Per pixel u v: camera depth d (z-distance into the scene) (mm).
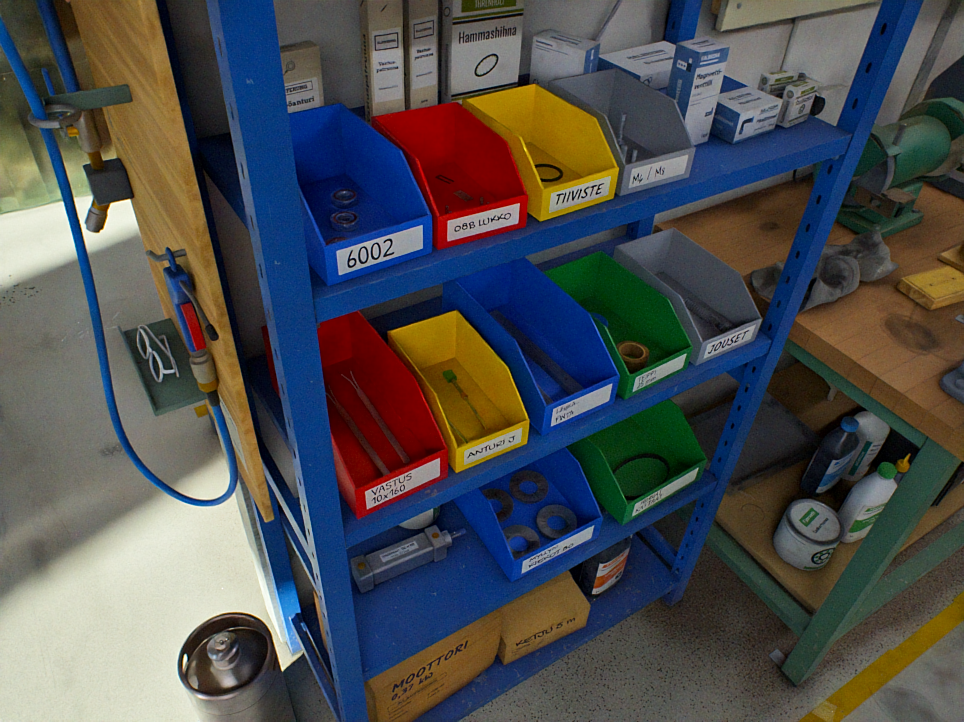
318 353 764
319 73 926
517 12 1007
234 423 1023
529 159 828
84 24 988
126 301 2748
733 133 1015
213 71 948
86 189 3338
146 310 2714
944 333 1356
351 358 1230
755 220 1630
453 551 1413
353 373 1203
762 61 1501
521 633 1607
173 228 905
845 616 1547
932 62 1836
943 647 1853
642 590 1800
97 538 1985
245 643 1407
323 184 886
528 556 1341
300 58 901
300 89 923
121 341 2581
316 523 925
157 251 1141
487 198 878
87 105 819
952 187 1753
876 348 1315
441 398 1169
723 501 1912
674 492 1530
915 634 1876
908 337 1342
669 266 1440
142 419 2312
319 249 724
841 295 1389
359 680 1229
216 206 1057
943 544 1868
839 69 1655
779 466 1968
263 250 659
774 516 1883
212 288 826
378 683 1381
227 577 1915
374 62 920
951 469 1257
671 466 1589
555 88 949
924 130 1519
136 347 1246
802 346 1372
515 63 1053
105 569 1917
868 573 1455
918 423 1222
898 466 1795
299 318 725
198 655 1402
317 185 884
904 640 1863
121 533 2000
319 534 942
